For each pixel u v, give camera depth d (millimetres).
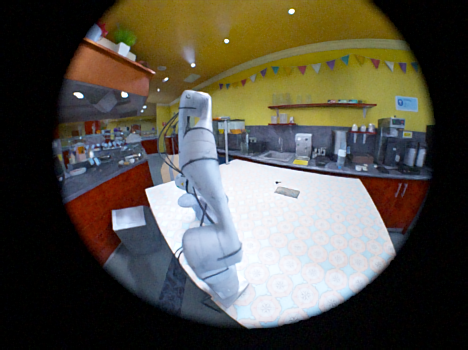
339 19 664
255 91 2245
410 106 585
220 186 210
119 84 736
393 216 497
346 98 1268
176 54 1577
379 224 265
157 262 582
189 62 1955
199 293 393
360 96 1121
